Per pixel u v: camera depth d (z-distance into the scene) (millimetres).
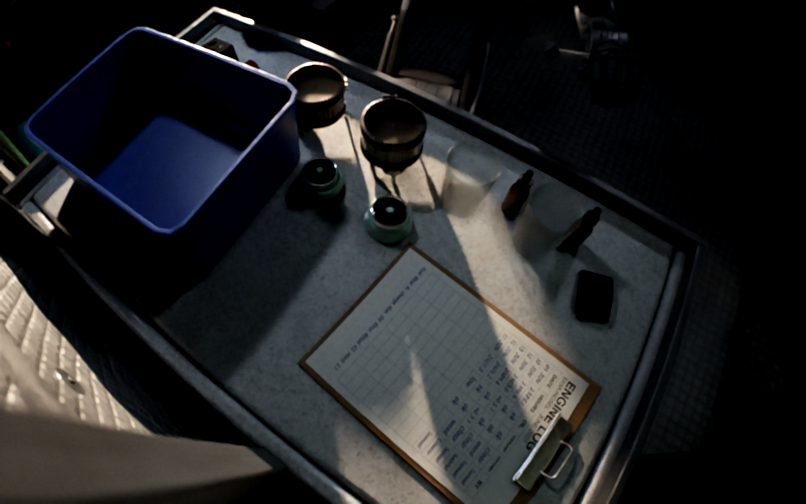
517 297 541
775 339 1052
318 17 2012
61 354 413
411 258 592
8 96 2074
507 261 569
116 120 793
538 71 1835
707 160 1457
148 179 734
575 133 1631
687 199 1390
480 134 677
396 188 658
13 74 2038
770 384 987
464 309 542
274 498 558
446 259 586
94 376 437
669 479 480
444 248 595
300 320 574
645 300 501
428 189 649
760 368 1022
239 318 587
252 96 669
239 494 296
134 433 184
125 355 706
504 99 1775
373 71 753
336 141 721
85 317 723
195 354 569
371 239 620
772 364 1016
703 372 1071
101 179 750
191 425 611
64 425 132
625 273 527
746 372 1030
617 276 527
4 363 274
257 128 732
